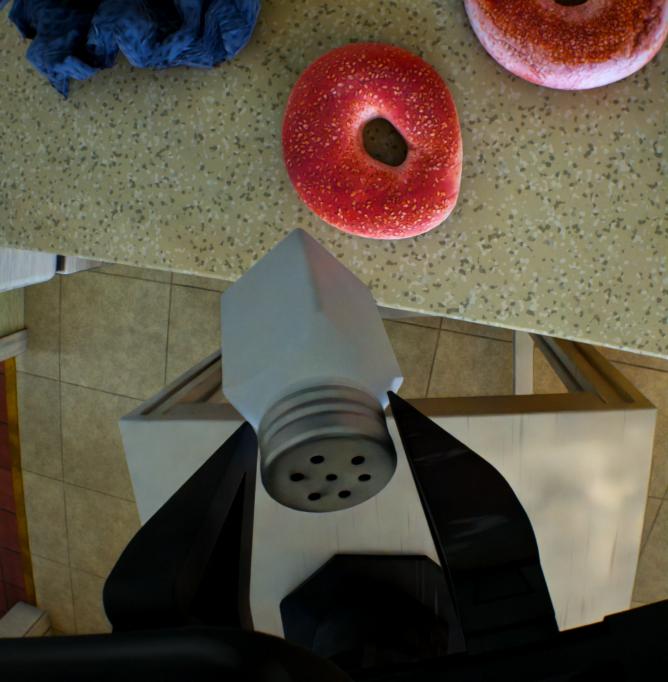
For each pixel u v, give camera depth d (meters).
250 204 0.291
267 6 0.262
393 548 0.507
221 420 0.503
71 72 0.256
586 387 0.523
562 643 0.104
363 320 0.200
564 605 0.495
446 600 0.503
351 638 0.460
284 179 0.285
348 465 0.160
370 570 0.507
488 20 0.227
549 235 0.269
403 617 0.477
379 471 0.164
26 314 1.375
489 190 0.269
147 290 1.298
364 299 0.219
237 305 0.211
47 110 0.295
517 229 0.271
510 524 0.114
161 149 0.291
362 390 0.167
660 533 1.239
